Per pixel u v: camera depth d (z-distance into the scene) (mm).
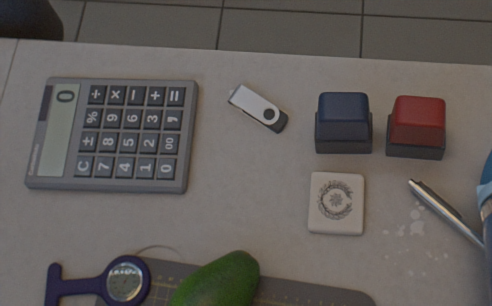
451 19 1599
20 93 744
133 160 691
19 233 680
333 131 656
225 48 1586
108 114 713
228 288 598
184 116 712
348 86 734
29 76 752
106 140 701
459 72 736
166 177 683
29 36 864
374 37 1584
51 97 726
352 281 651
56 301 644
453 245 661
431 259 656
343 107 641
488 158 650
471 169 692
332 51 1573
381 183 689
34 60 760
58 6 1648
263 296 645
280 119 711
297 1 1631
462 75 735
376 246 663
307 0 1631
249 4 1632
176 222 680
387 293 645
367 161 699
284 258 662
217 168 701
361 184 677
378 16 1609
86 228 680
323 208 668
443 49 1565
